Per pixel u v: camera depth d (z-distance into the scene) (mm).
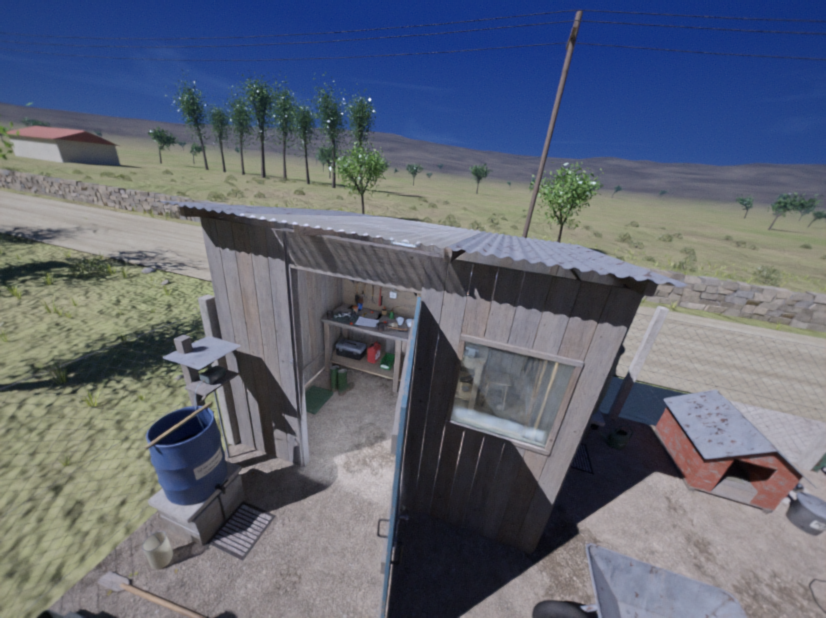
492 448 2144
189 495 2121
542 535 2565
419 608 2049
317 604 2016
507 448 2105
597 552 1951
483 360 3462
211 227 2184
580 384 1779
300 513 2534
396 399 3952
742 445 2823
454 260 1737
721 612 1809
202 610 1934
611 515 2789
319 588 2094
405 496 2614
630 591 1916
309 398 3764
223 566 2153
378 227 2124
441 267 1776
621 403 3903
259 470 2852
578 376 1753
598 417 3487
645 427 3934
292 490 2707
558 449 1985
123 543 2220
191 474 2064
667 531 2704
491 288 1732
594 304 1597
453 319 1873
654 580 1892
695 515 2872
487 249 1764
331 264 2015
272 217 1847
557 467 2038
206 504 2222
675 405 3532
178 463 1990
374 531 2463
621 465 3329
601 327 1629
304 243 2019
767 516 2937
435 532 2503
